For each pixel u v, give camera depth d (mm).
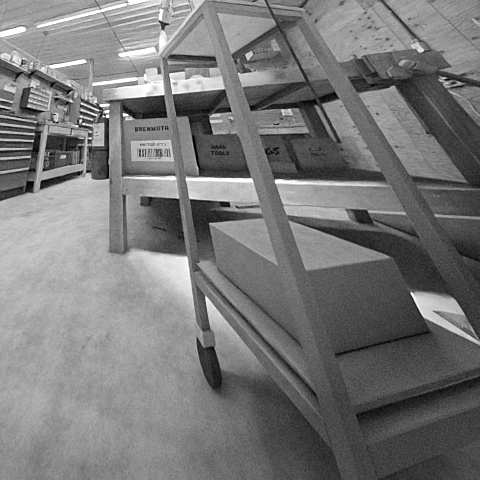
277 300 350
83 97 4647
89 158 4849
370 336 312
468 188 729
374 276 352
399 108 2603
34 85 3421
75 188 2575
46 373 470
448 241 340
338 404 229
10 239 1165
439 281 753
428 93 864
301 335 266
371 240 1076
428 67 759
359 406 240
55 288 753
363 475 208
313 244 424
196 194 984
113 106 1350
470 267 833
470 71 1943
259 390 430
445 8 2040
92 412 399
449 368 276
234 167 1390
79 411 401
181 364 484
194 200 1917
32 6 3975
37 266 895
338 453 223
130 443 357
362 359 289
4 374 469
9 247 1071
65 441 361
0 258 965
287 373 288
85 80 8446
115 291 732
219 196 950
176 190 1019
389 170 399
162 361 491
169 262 907
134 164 1289
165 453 344
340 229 1219
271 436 362
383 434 226
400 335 319
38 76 3569
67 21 4466
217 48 474
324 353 247
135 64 6886
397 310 334
